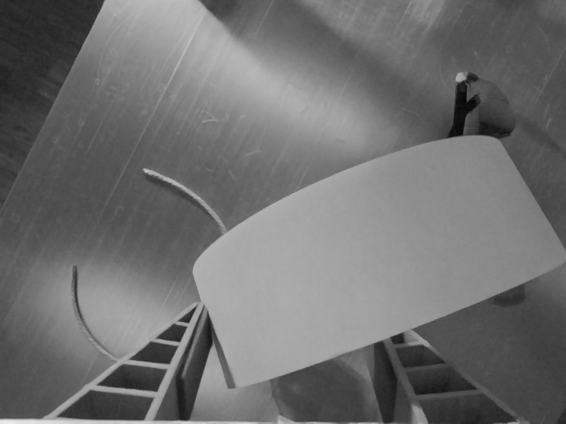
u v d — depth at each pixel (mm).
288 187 415
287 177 415
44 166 423
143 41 418
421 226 86
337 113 413
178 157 418
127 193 420
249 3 414
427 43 409
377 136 412
